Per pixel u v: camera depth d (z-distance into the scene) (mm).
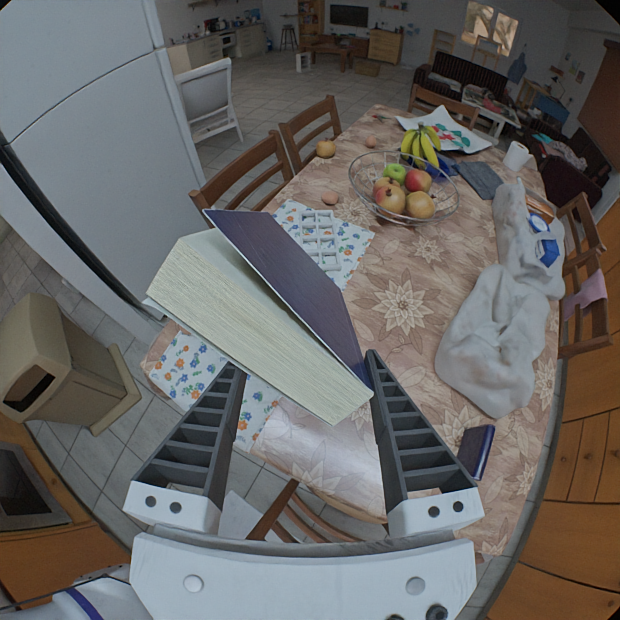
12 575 226
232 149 2309
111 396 1137
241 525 1017
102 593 241
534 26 1791
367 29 3752
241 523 1021
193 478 88
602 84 1049
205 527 68
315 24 3886
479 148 969
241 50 3953
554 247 551
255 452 507
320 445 511
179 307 110
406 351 593
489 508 418
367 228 757
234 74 3750
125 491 1067
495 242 740
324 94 2984
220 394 114
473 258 709
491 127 2464
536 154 1922
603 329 488
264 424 531
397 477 83
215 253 113
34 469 833
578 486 678
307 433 522
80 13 258
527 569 628
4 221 1975
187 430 99
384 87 3228
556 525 662
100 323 1509
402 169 728
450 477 87
